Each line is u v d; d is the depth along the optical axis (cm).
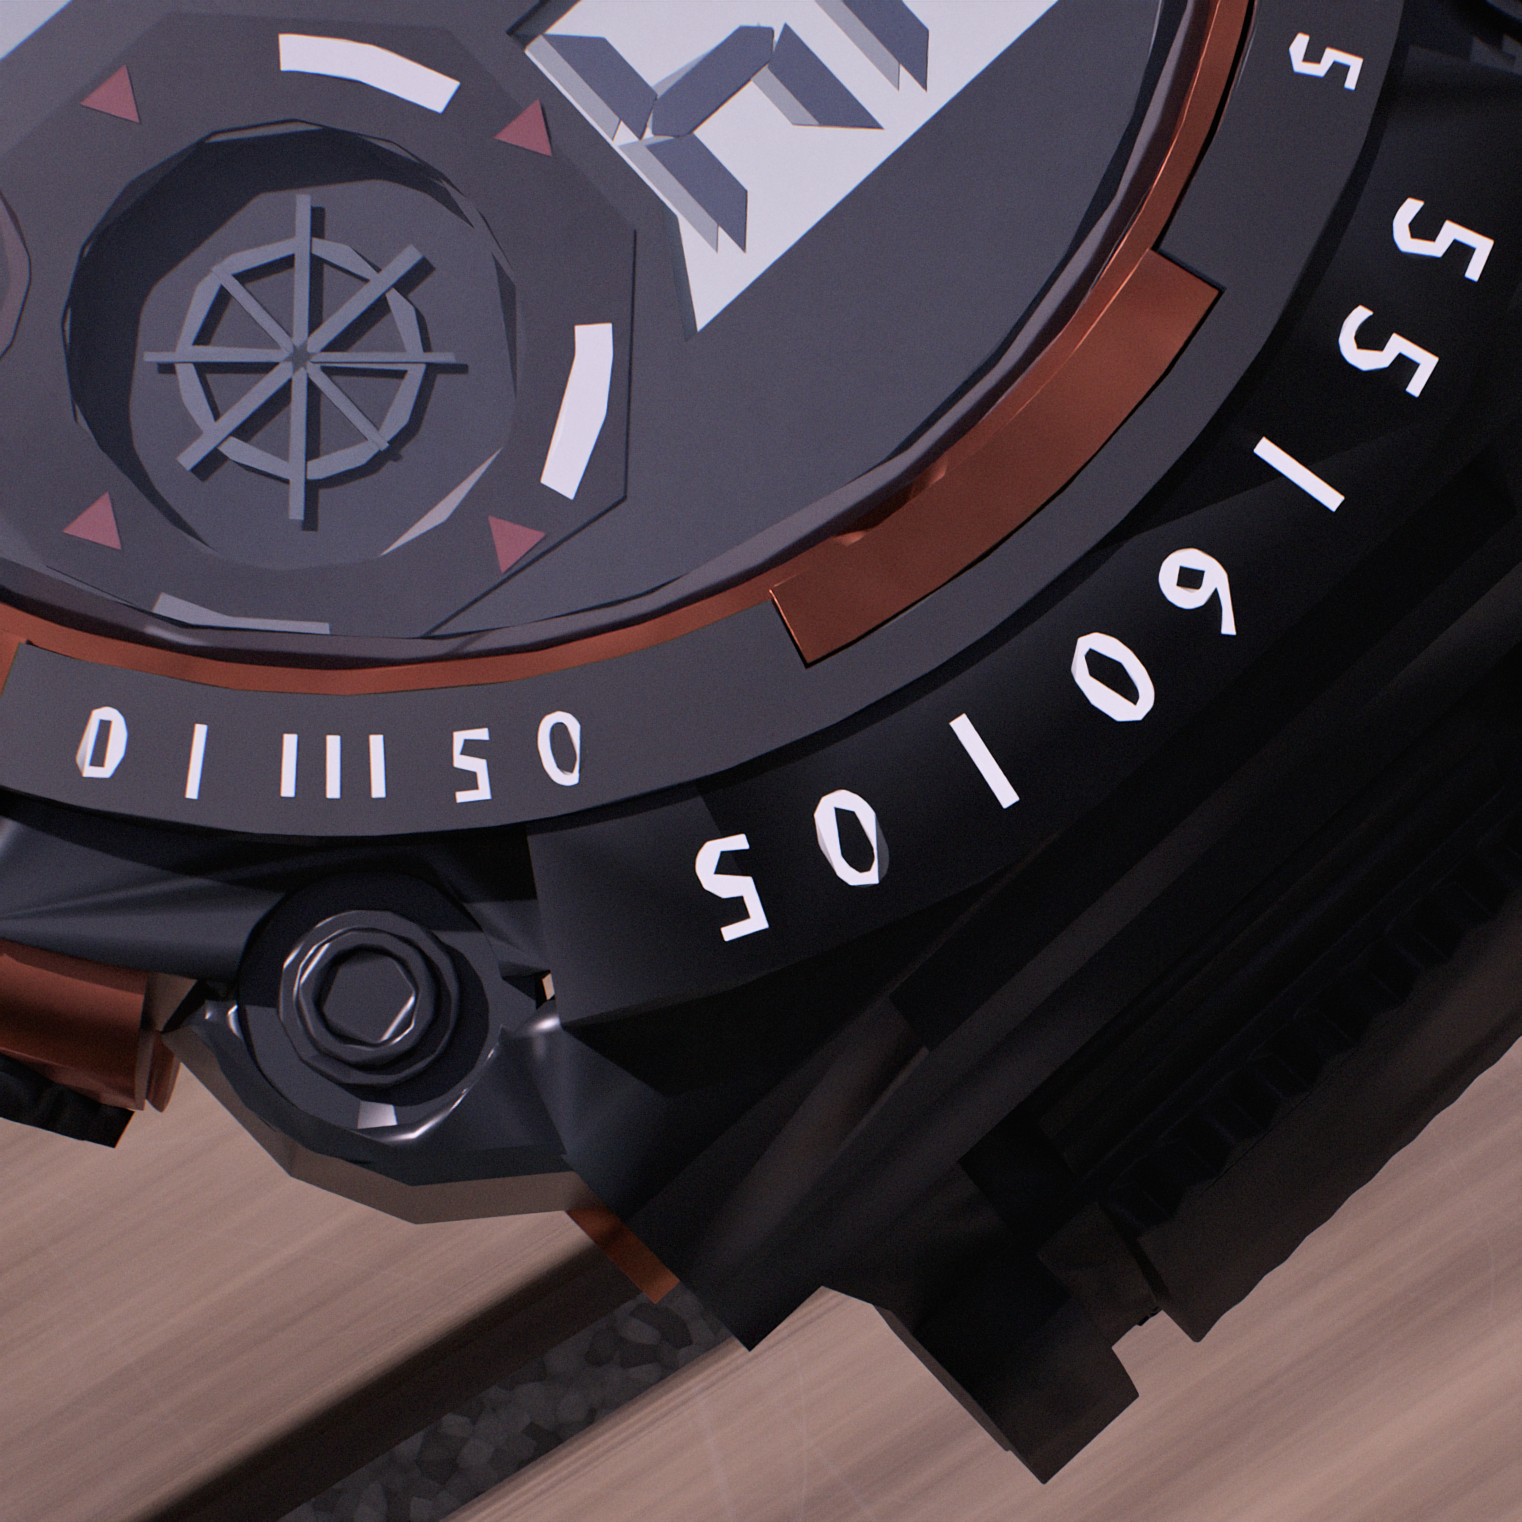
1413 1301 38.7
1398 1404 38.4
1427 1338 38.6
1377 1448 38.2
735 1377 37.6
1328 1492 38.1
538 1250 37.7
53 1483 36.5
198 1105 37.5
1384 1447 38.3
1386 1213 38.9
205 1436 36.7
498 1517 37.0
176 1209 37.3
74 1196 37.2
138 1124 37.4
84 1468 36.5
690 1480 37.3
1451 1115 39.2
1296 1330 38.4
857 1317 37.9
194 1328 37.0
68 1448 36.6
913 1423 37.7
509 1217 37.7
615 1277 39.2
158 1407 36.8
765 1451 37.4
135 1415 36.7
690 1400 37.5
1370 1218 38.8
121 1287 37.0
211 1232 37.2
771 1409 37.5
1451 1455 38.3
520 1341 39.2
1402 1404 38.4
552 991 38.3
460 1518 37.2
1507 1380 38.6
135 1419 36.7
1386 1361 38.5
